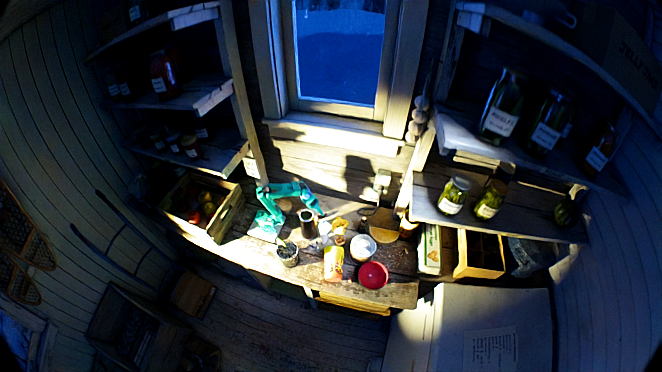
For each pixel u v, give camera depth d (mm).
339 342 1250
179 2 557
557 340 427
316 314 1399
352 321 1363
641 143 221
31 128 296
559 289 570
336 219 973
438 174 741
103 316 685
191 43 691
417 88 636
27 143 284
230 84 673
